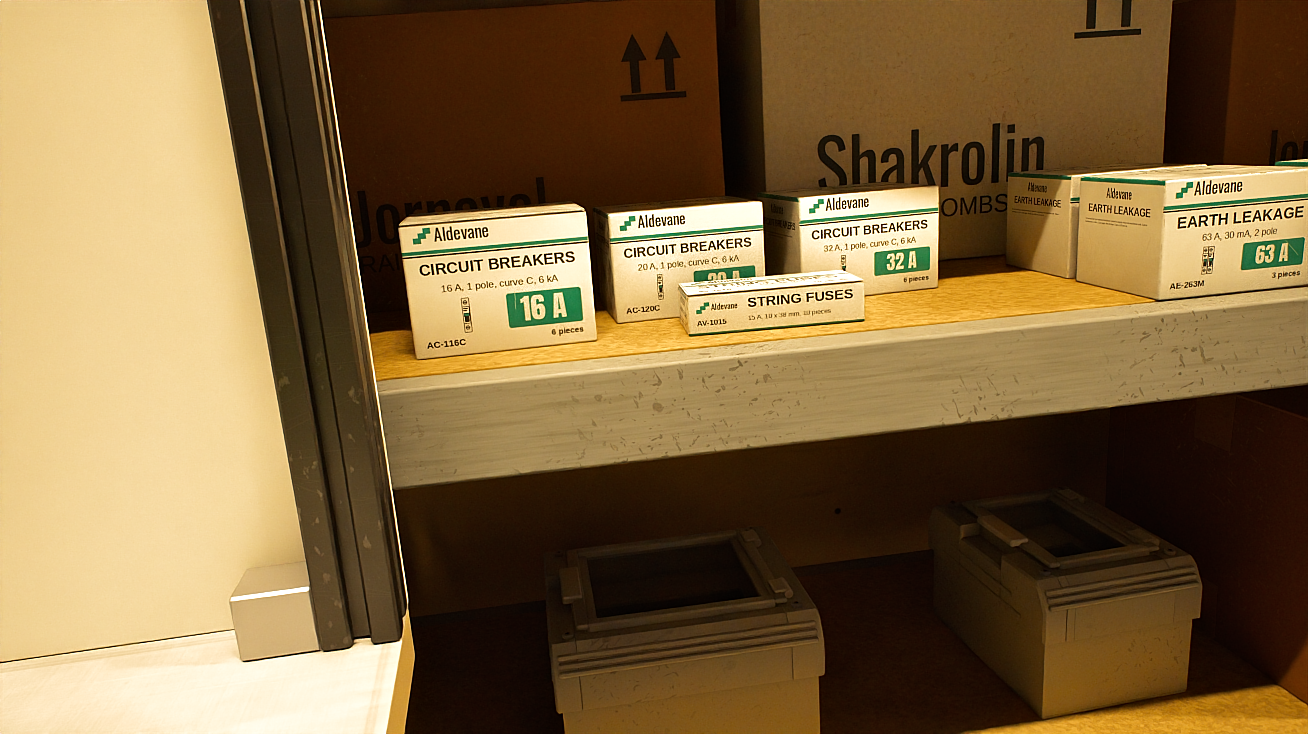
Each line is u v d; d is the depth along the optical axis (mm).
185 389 469
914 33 791
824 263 688
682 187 790
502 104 759
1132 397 597
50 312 450
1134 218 626
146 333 460
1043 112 824
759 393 561
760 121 799
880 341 565
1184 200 598
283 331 432
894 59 794
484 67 751
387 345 651
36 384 457
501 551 1201
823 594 1077
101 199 442
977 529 928
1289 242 616
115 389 463
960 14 793
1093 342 584
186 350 465
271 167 415
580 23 751
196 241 454
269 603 463
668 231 657
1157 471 985
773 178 805
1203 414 909
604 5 750
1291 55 829
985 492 1279
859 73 793
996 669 896
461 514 1182
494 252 589
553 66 756
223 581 495
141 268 452
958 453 1259
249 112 408
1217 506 902
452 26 742
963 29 797
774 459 1224
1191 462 933
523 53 752
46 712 437
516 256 592
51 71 426
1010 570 840
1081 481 1296
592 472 1193
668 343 593
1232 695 842
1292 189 607
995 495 1283
